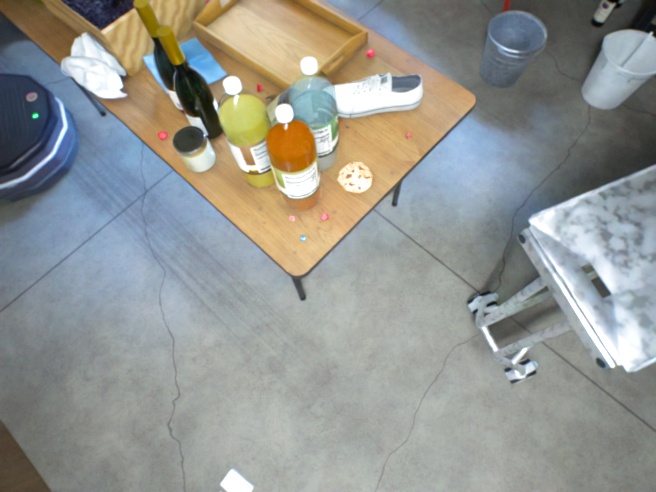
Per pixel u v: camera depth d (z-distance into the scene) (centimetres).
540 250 80.7
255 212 104.8
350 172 106.5
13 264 181.4
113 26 109.9
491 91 211.6
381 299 172.0
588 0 234.8
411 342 165.1
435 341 165.0
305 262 99.5
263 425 154.7
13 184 180.0
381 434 152.7
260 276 176.9
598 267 79.8
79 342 167.9
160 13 117.6
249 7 131.5
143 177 196.8
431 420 154.1
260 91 119.6
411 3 237.0
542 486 145.2
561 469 147.0
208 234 184.8
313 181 94.2
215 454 151.3
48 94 184.8
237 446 152.2
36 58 227.5
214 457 151.0
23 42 232.3
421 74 120.7
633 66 200.2
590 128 201.8
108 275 178.5
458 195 189.4
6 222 189.4
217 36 122.1
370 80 109.5
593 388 157.0
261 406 157.3
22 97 184.1
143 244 183.7
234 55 122.7
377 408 156.1
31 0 136.5
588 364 160.3
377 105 112.6
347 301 172.0
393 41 226.1
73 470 150.3
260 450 151.5
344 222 103.2
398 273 176.0
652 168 86.7
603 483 145.1
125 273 178.7
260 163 97.4
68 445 153.5
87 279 178.0
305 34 126.5
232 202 106.1
